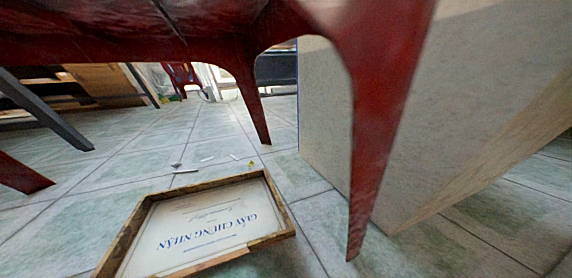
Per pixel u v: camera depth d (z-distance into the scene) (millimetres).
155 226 333
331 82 279
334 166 366
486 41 114
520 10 98
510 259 253
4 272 272
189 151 681
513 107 113
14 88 536
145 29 307
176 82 1944
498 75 114
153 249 288
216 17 264
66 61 339
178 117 1278
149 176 520
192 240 300
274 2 198
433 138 164
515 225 305
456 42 127
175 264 263
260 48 312
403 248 276
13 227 358
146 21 265
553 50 93
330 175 398
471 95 129
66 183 507
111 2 195
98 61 356
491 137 127
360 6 55
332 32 56
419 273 242
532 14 95
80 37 323
